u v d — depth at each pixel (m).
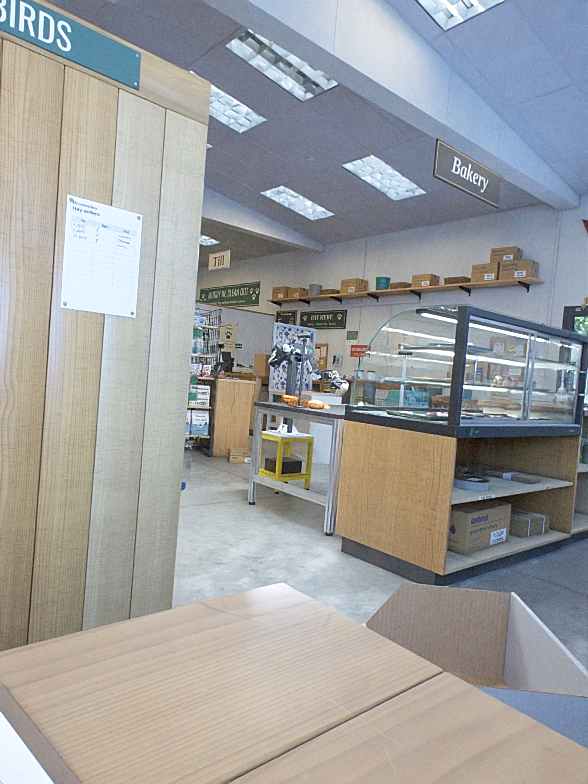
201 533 3.203
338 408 3.991
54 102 1.410
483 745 0.271
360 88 4.620
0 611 1.423
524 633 1.720
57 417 1.473
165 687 0.297
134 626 0.362
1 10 1.316
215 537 3.149
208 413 6.250
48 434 1.462
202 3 4.734
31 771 0.227
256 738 0.262
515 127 5.874
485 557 2.843
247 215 9.464
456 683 0.325
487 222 8.038
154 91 1.578
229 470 5.263
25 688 0.287
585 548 3.575
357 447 3.008
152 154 1.589
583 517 3.997
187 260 1.687
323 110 6.191
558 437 3.545
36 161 1.393
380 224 9.167
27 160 1.379
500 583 2.788
